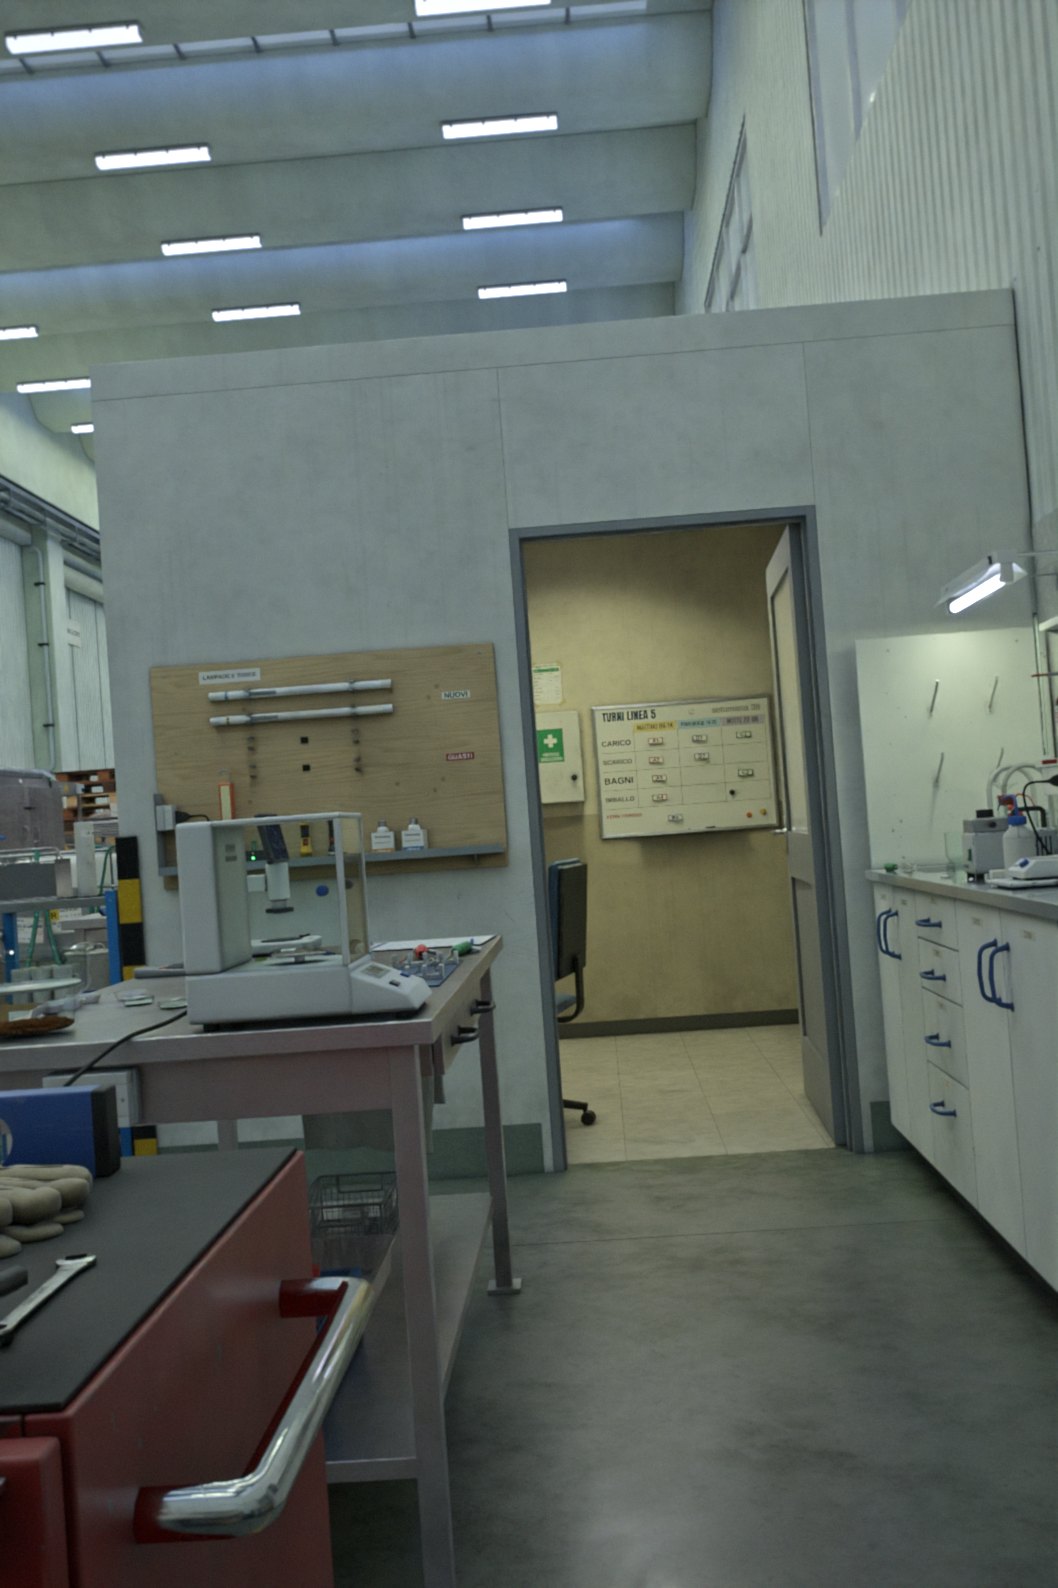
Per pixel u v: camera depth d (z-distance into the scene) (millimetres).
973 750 4606
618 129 14273
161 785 4788
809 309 4744
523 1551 2267
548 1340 3187
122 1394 573
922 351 4727
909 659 4619
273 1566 784
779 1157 4708
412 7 11162
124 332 18577
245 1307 765
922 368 4726
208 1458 680
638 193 14773
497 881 4749
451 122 12981
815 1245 3738
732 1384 2869
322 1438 928
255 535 4803
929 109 5602
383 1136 3642
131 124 12757
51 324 17230
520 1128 4730
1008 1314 3146
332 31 12147
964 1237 3716
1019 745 4600
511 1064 4736
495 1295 3520
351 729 4766
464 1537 2326
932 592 4711
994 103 4766
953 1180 3804
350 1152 4751
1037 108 4367
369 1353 2526
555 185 14599
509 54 12431
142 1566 581
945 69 5340
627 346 4765
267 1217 826
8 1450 506
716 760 7606
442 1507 2088
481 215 14975
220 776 4780
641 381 4761
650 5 12134
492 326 18610
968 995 3504
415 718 4758
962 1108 3648
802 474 4735
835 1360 2955
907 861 4608
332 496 4795
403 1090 2102
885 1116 4684
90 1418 538
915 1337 3050
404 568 4781
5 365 18833
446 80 12556
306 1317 907
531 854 4748
